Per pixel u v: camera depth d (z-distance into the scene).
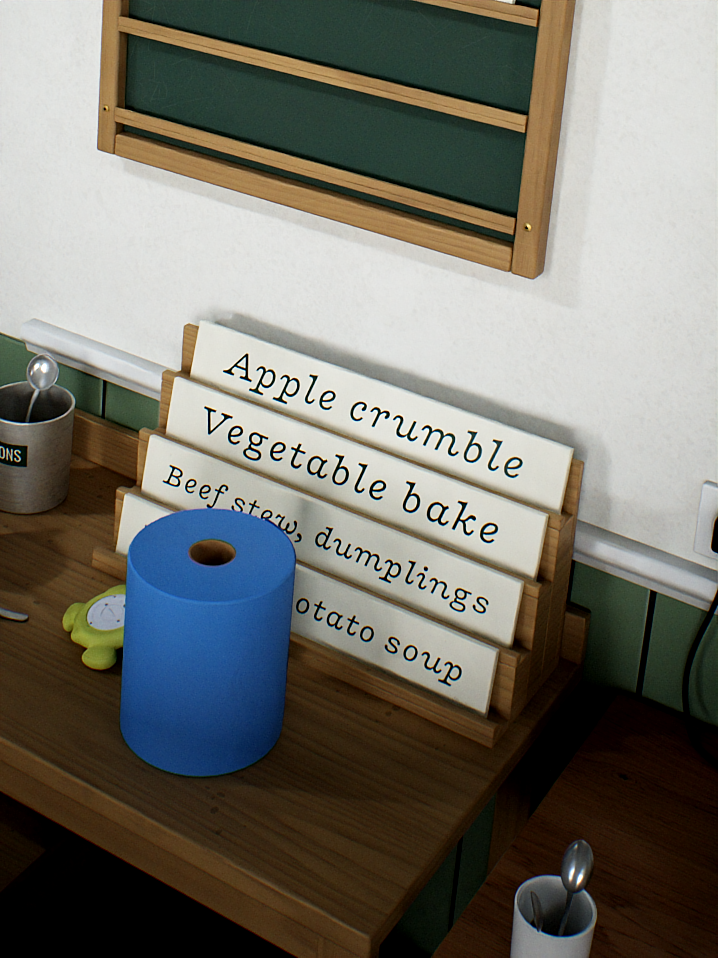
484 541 1.747
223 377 1.945
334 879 1.478
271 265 1.969
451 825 1.556
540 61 1.697
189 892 1.569
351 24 1.830
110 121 2.018
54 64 2.088
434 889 2.013
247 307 2.000
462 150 1.786
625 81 1.684
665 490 1.750
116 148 2.021
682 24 1.640
